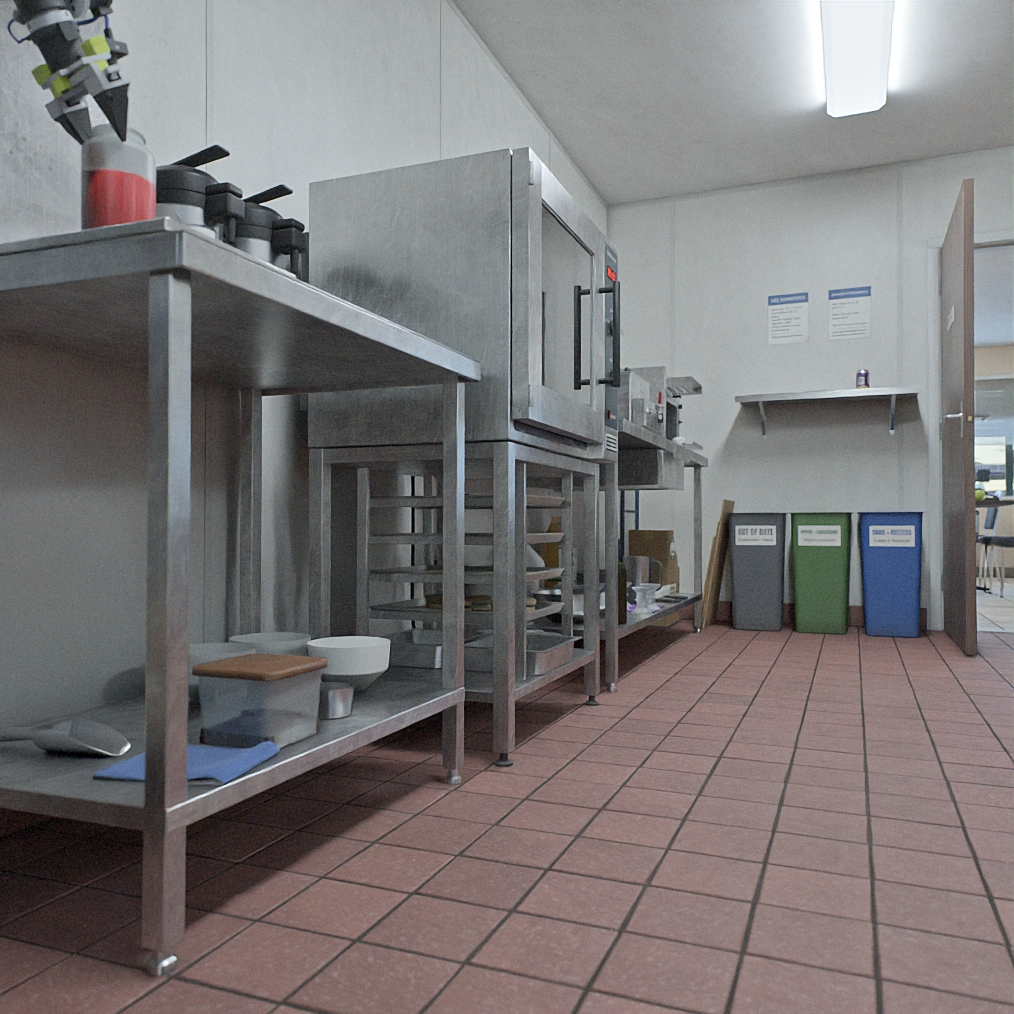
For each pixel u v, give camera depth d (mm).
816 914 1219
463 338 1992
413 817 1623
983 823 1601
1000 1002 1005
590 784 1824
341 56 2545
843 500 4768
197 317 1358
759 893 1292
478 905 1248
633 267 5235
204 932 1165
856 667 3363
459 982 1035
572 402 2234
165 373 1063
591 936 1152
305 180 2371
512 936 1151
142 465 1820
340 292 2119
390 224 2070
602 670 3271
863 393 4426
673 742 2182
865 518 4333
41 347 1598
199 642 1974
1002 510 9424
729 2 3269
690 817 1622
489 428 1964
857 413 4750
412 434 2038
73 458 1661
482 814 1634
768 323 4933
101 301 1265
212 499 2017
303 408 2213
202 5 2004
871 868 1390
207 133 2011
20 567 1555
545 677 2195
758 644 4007
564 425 2171
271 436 2223
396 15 2856
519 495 2147
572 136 4368
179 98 1932
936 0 3269
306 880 1333
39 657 1590
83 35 1432
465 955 1103
